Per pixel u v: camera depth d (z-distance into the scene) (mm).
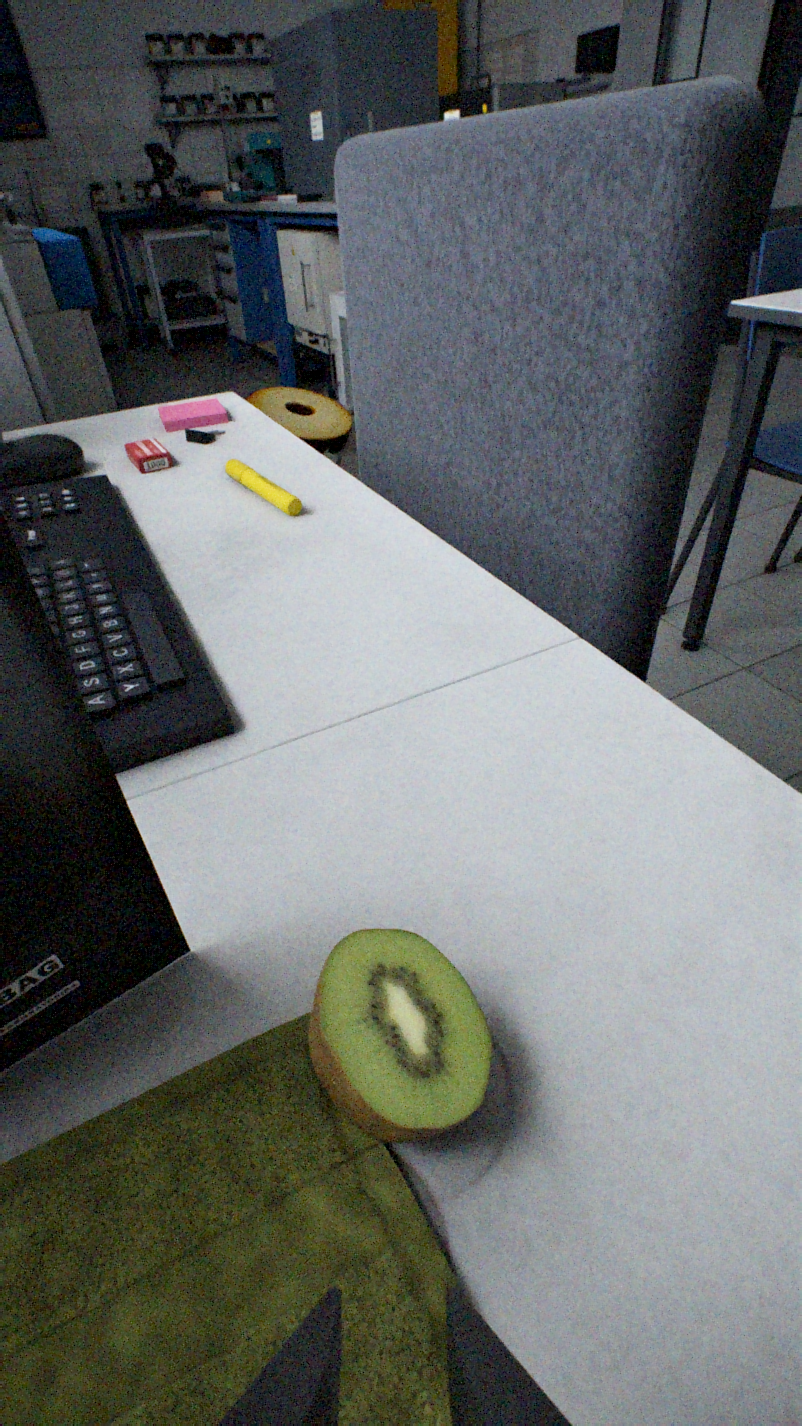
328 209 2618
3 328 854
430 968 213
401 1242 181
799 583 1886
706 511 1589
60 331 1429
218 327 5288
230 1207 190
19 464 667
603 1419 156
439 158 440
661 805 301
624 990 236
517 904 266
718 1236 181
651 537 406
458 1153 200
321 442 1431
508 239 410
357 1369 162
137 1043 232
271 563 515
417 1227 183
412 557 508
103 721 348
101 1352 168
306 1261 179
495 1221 187
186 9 4814
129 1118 210
